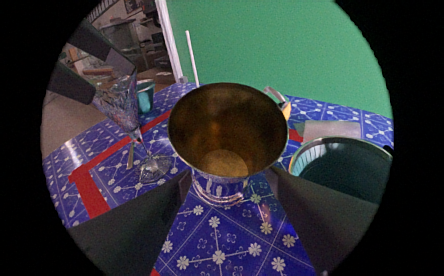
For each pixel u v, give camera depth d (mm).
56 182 299
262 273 149
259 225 192
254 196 226
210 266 162
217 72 592
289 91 464
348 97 368
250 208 212
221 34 493
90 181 292
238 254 169
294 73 425
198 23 519
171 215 84
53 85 73
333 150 184
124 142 389
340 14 278
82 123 2823
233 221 201
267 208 209
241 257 166
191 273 158
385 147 240
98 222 53
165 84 949
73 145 418
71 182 295
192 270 161
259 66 479
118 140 401
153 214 65
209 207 222
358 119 331
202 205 226
